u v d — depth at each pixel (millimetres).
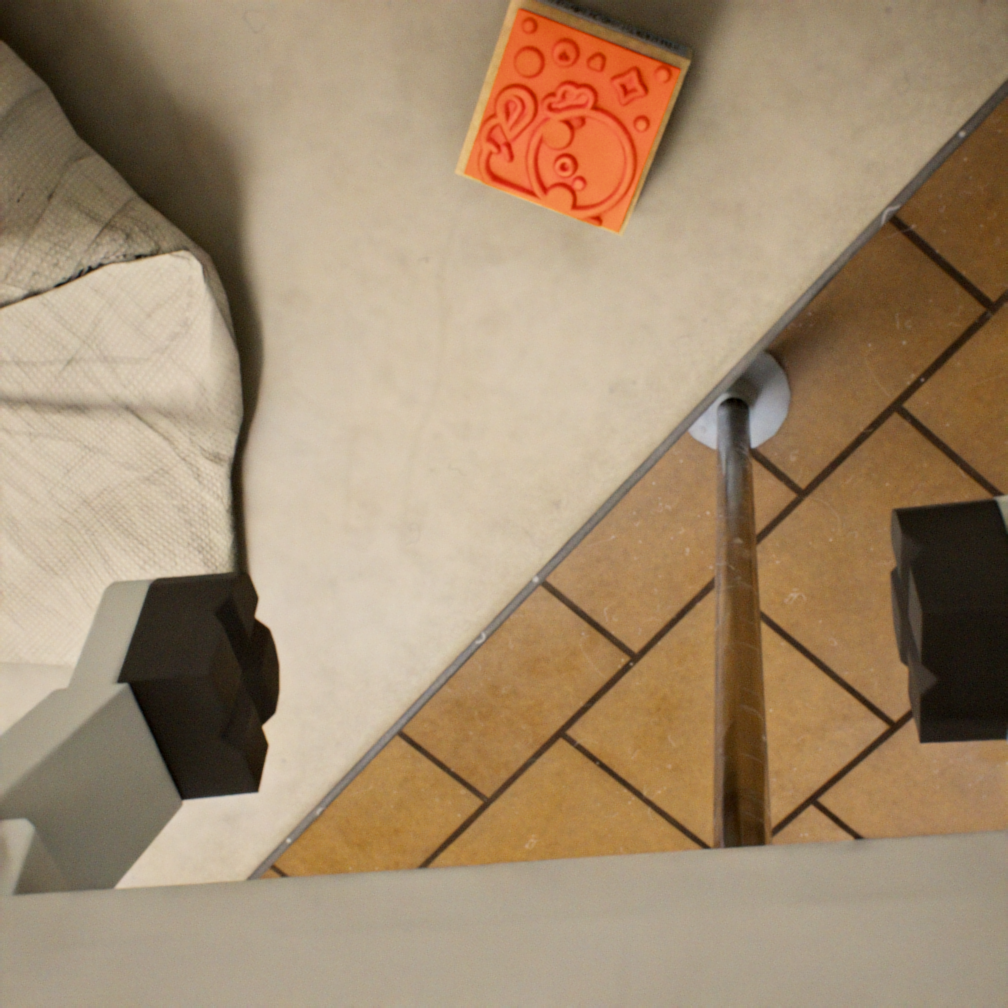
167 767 150
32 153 243
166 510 289
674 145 256
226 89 263
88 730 138
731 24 247
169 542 293
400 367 279
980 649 134
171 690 143
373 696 308
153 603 150
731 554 863
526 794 1334
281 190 269
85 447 287
